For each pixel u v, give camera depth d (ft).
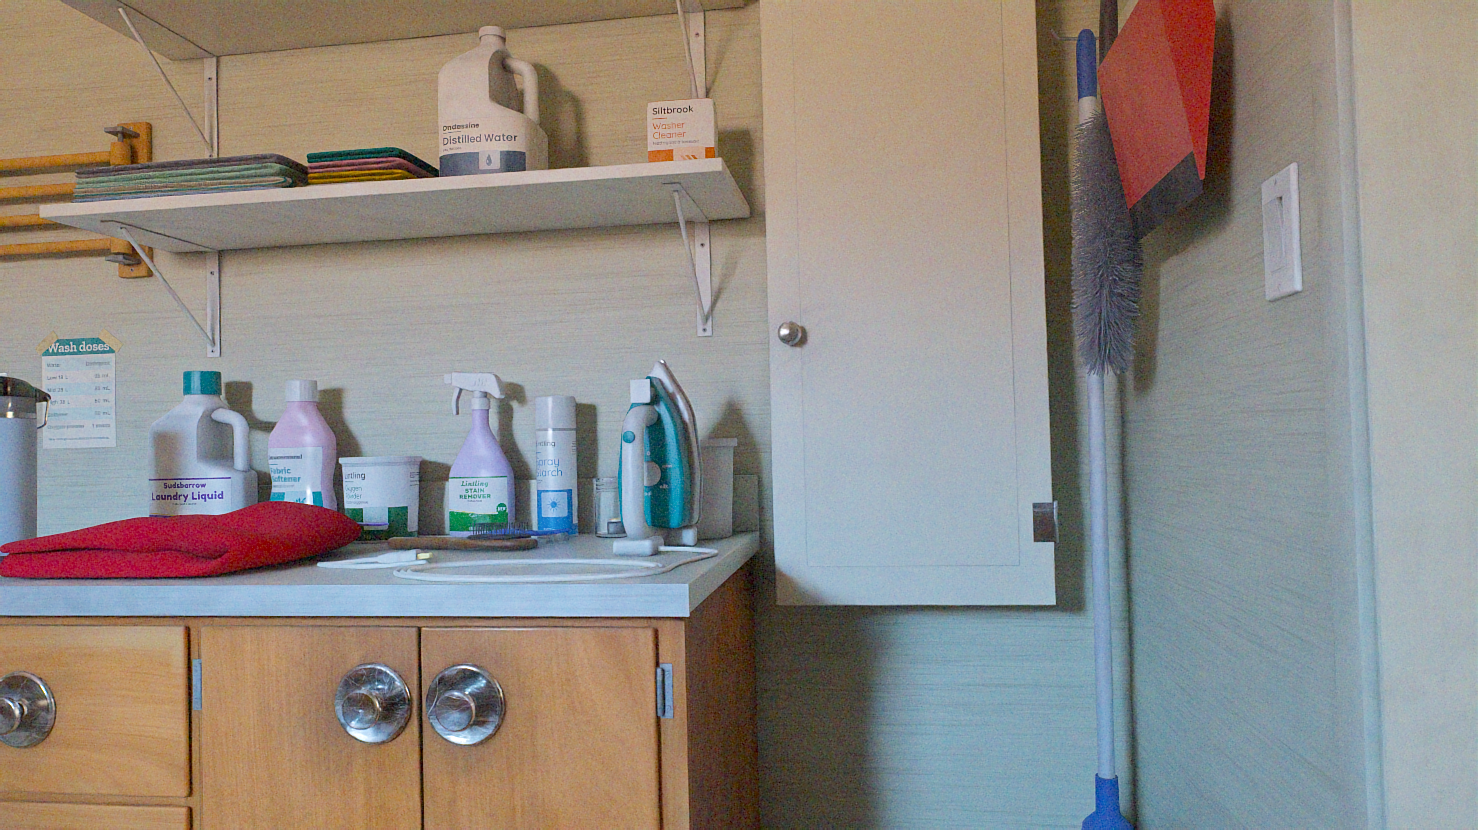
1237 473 3.292
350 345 5.481
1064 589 4.868
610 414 5.243
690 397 5.178
